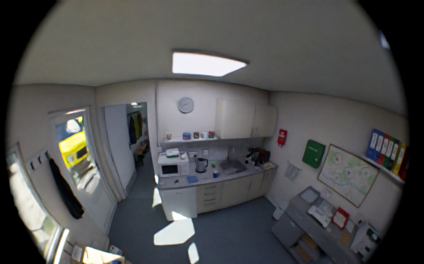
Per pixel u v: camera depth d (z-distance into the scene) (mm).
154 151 1863
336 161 895
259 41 433
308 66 515
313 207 863
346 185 670
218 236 1477
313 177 1267
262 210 1969
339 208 672
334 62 291
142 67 901
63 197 404
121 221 1407
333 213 688
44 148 303
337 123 890
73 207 484
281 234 1170
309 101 1315
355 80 275
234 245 1291
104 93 1299
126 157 2323
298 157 1600
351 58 154
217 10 247
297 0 90
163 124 1777
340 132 851
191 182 1583
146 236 1292
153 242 1220
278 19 221
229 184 1808
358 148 566
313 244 644
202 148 2098
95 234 707
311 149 1265
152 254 1006
